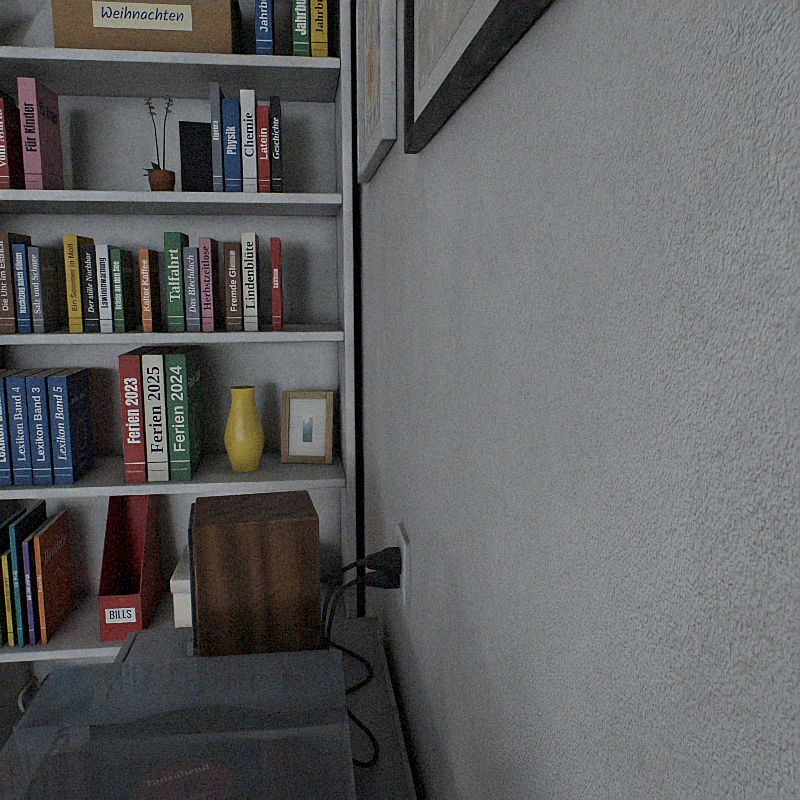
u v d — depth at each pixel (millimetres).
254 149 1645
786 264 206
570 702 385
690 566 261
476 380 581
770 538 216
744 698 230
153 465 1718
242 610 1101
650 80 283
